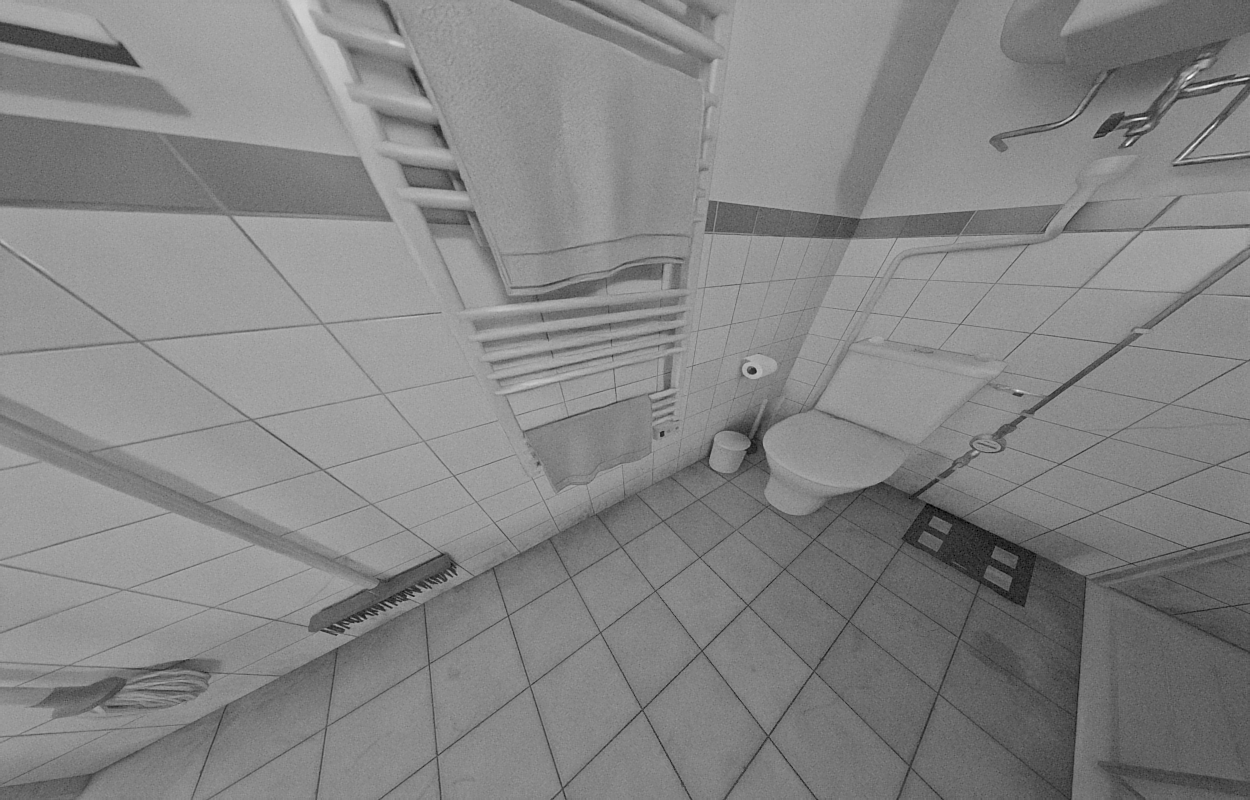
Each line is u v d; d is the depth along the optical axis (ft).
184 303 1.008
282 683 2.269
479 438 2.030
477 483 2.268
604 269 1.426
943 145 2.505
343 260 1.160
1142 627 2.581
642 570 3.061
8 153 0.728
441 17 0.799
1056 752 1.941
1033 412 2.692
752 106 1.752
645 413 2.490
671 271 2.112
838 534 3.439
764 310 3.124
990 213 2.455
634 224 1.441
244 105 0.873
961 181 2.514
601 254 1.388
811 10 1.619
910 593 2.844
